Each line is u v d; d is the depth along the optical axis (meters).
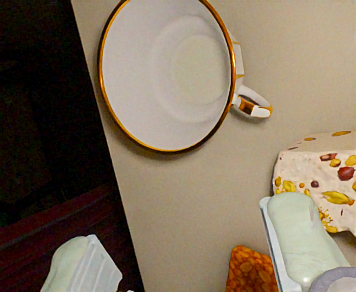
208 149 0.259
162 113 0.239
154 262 0.323
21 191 1.805
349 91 0.196
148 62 0.241
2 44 1.015
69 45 1.216
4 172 1.742
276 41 0.212
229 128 0.245
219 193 0.263
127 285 0.997
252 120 0.234
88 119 1.656
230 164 0.252
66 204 0.875
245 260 0.247
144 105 0.235
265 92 0.224
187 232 0.291
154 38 0.232
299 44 0.205
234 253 0.252
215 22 0.174
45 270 0.791
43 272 0.785
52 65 1.524
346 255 0.219
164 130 0.223
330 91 0.202
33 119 1.908
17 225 0.764
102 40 0.212
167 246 0.308
